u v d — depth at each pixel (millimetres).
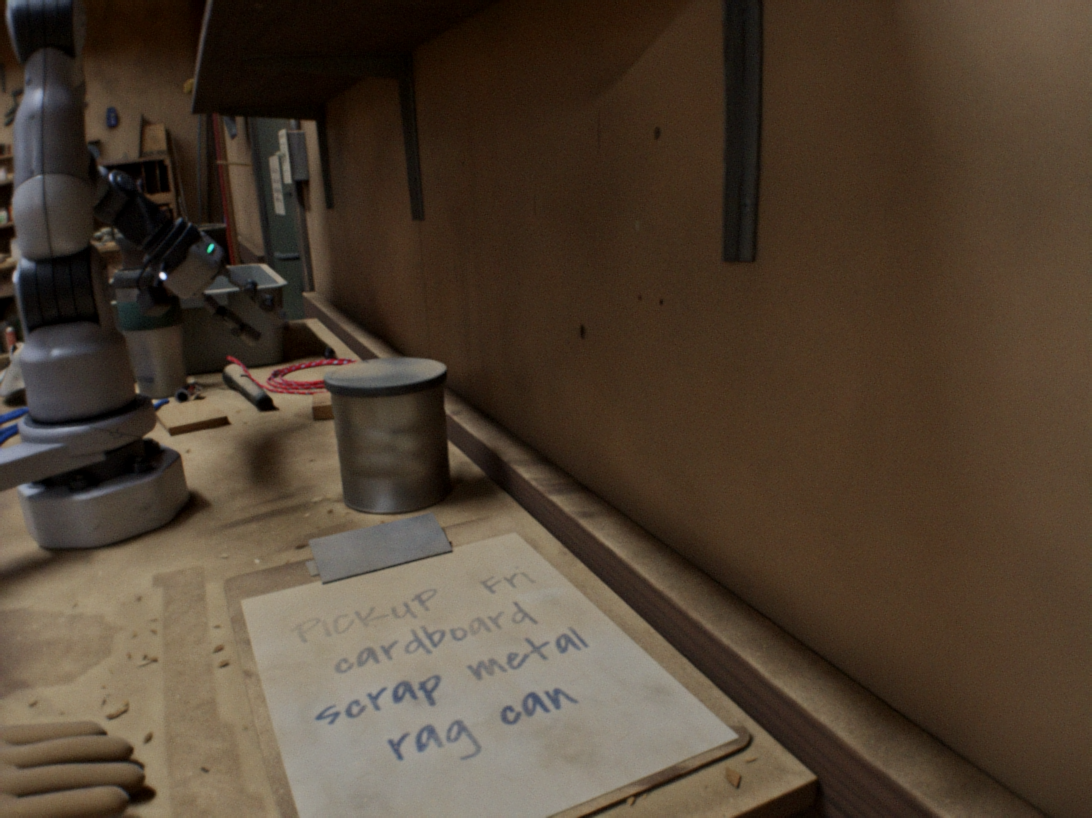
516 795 355
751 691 406
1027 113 249
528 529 632
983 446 298
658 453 526
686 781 363
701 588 476
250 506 699
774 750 380
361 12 652
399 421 646
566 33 549
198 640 492
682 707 410
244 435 899
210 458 827
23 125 554
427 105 864
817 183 357
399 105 966
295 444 862
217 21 620
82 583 565
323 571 559
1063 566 268
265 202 2691
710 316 449
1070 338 254
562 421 664
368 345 1223
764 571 441
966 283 293
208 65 855
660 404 514
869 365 347
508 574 554
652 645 466
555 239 620
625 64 487
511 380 762
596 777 364
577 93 549
